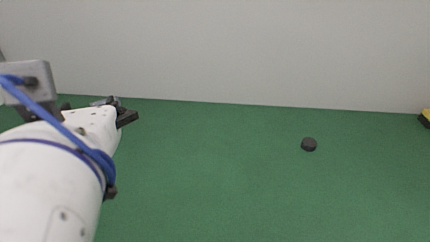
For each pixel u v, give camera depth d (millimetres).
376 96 983
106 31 902
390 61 888
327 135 901
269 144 857
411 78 923
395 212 653
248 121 961
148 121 951
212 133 900
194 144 851
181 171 754
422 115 963
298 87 986
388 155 823
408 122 972
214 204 664
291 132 911
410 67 896
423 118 957
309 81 965
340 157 812
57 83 1068
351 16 803
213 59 939
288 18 823
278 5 800
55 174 152
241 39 881
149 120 956
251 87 1003
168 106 1035
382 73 920
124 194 685
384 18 799
